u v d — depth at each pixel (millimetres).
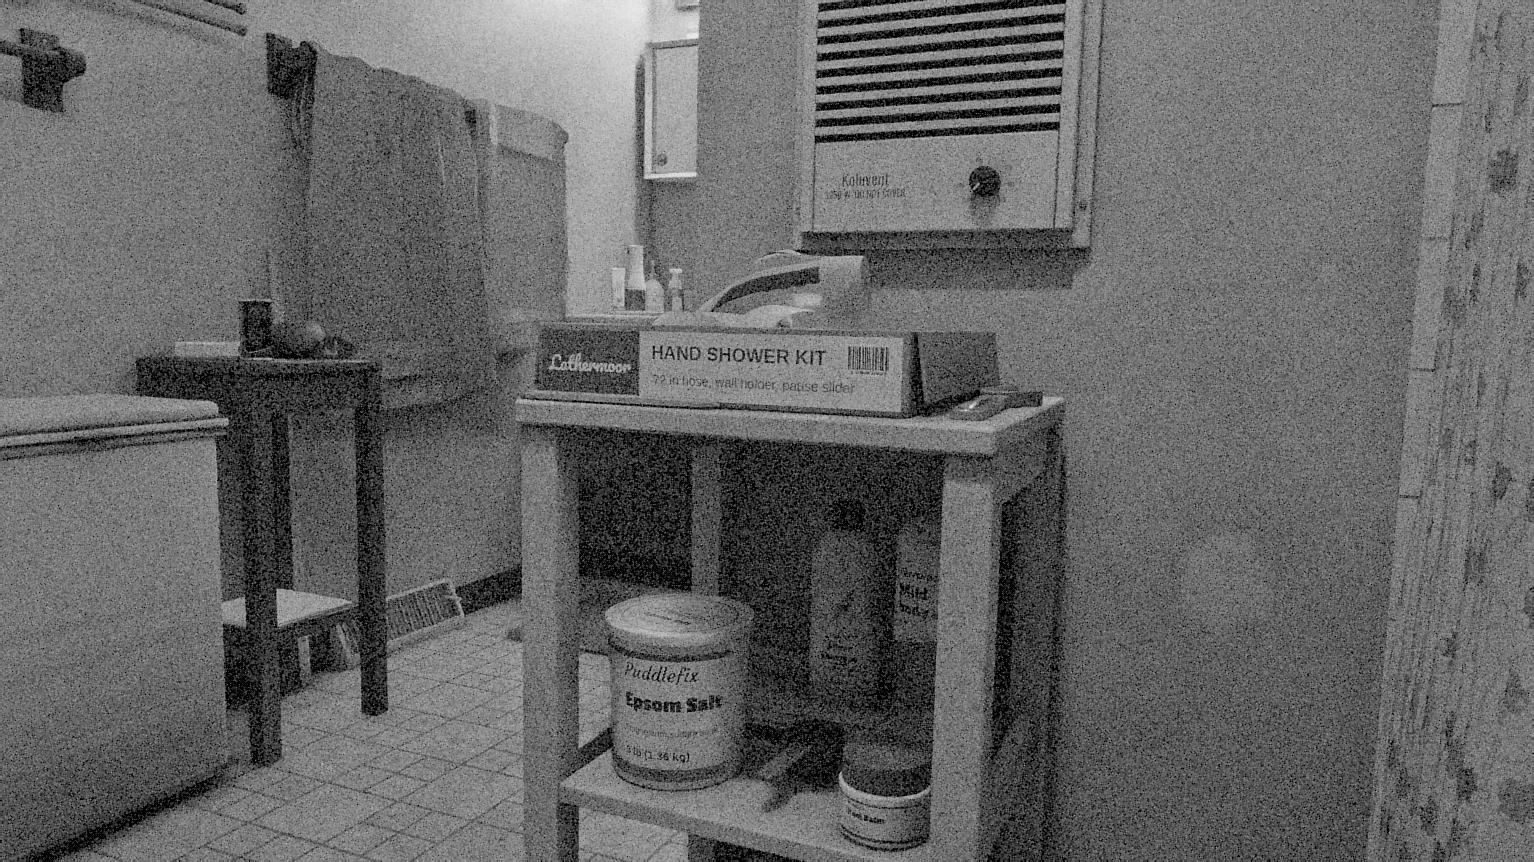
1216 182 900
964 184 959
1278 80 874
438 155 2307
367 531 1941
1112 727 979
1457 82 817
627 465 2889
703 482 1062
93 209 1729
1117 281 941
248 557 1717
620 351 760
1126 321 941
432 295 2324
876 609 972
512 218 2589
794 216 1049
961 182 960
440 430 2545
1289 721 916
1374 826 825
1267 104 879
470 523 2671
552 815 815
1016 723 926
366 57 2254
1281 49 871
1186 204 912
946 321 1008
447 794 1661
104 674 1462
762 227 1077
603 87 3113
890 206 989
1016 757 865
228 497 2002
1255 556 915
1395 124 843
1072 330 961
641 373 755
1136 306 936
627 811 788
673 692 790
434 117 2303
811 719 869
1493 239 634
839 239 1032
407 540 2462
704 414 721
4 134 1596
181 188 1873
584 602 2745
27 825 1378
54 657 1397
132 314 1802
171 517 1543
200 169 1905
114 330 1774
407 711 2006
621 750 818
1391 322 857
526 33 2759
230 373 1693
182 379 1756
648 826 1569
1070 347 963
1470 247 703
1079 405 964
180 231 1876
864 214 1000
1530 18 592
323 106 2035
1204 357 917
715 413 718
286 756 1790
